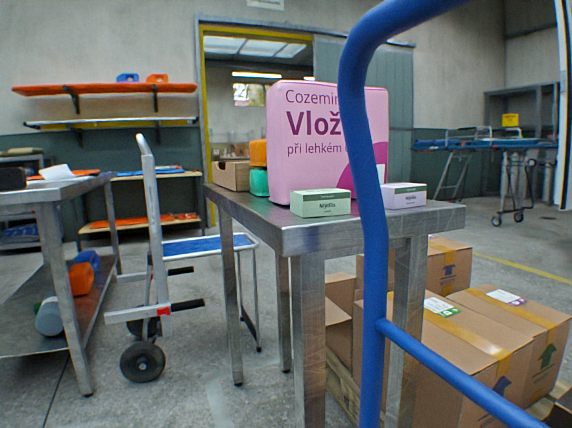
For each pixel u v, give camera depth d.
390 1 0.204
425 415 0.707
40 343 1.105
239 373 1.178
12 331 1.175
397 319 0.569
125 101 3.448
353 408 0.979
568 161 1.596
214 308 1.838
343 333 1.071
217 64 9.612
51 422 0.958
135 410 1.053
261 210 0.514
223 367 1.306
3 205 0.919
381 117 0.593
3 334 1.145
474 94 5.429
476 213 4.315
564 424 0.535
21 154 2.805
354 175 0.317
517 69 5.437
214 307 1.850
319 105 0.533
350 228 0.422
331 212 0.449
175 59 3.573
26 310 1.367
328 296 1.323
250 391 1.161
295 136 0.523
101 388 1.157
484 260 2.452
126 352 1.157
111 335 1.548
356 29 0.242
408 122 4.870
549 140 3.154
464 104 5.366
